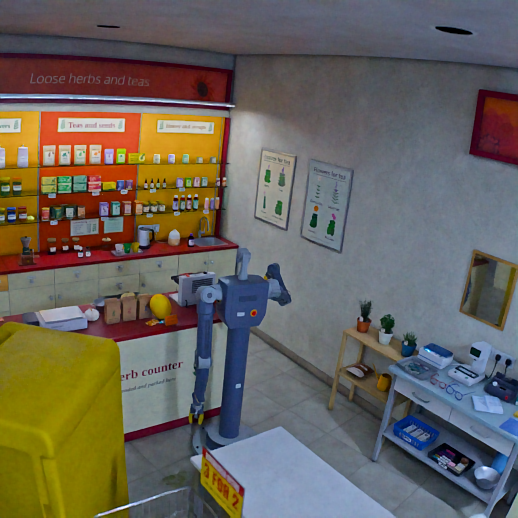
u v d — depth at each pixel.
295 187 4.884
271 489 2.326
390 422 4.180
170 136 5.267
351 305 4.454
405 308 3.978
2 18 2.979
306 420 4.181
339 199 4.425
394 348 3.910
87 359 2.257
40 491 1.818
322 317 4.768
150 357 3.509
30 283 4.386
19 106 4.232
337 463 3.662
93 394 2.156
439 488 3.425
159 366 3.581
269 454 2.588
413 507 3.224
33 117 4.327
